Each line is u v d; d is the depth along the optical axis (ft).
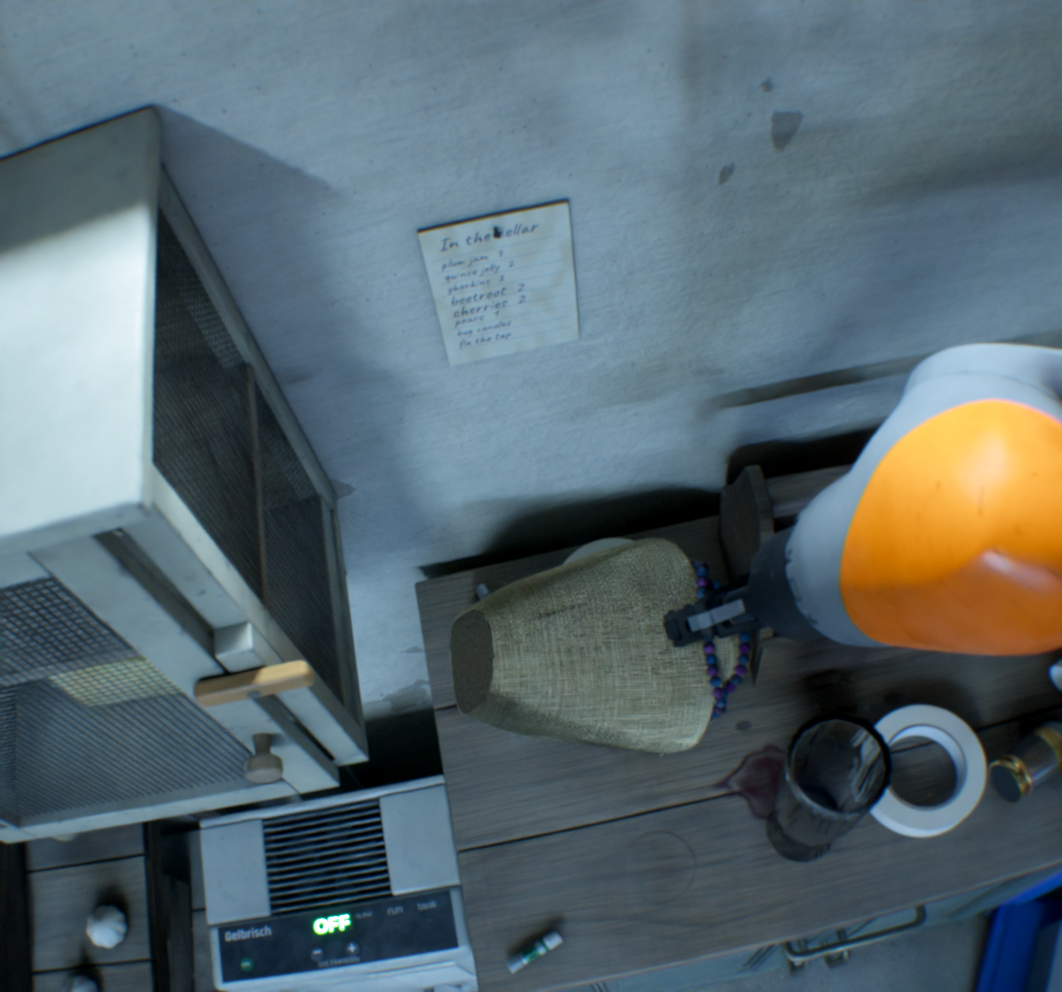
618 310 2.597
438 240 2.275
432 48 1.839
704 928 2.858
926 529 1.462
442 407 2.852
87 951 4.260
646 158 2.153
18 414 1.524
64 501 1.426
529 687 2.889
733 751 3.073
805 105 2.049
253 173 2.049
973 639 1.515
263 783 2.639
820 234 2.421
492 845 3.126
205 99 1.864
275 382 2.610
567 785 3.133
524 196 2.215
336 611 2.814
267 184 2.081
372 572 3.612
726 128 2.094
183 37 1.731
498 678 2.882
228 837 4.274
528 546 3.612
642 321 2.647
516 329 2.581
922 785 2.898
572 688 2.916
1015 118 2.103
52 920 4.354
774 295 2.613
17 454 1.487
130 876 4.381
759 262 2.493
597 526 3.560
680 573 3.073
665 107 2.029
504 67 1.899
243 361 2.393
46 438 1.488
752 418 3.112
